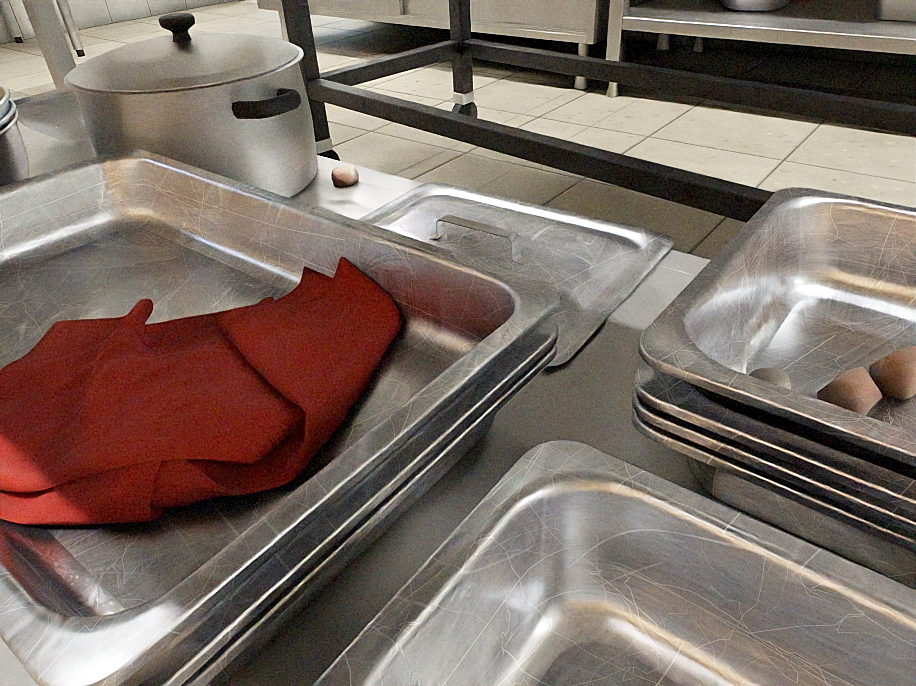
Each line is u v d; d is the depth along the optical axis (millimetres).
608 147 1489
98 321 534
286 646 342
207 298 558
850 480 304
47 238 639
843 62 1983
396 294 501
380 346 468
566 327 563
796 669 250
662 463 433
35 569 326
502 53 1433
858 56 1970
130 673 234
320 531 306
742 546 248
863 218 477
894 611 222
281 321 492
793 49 2064
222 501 374
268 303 520
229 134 723
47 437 417
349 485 301
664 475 425
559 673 274
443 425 360
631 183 851
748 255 432
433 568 244
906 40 1350
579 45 1823
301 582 298
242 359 473
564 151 904
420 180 1381
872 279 485
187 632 267
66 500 361
